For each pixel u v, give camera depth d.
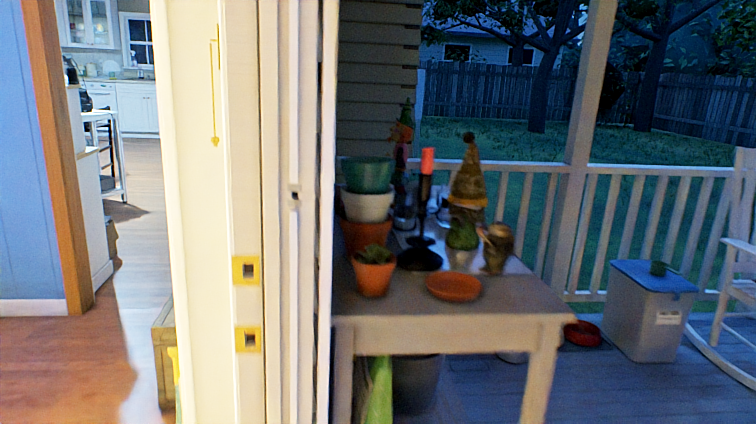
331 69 0.790
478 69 13.510
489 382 2.276
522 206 2.644
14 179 2.420
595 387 2.281
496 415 2.062
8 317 2.599
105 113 4.275
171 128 1.209
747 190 2.440
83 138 2.806
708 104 11.650
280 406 0.954
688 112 12.266
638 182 2.683
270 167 0.811
